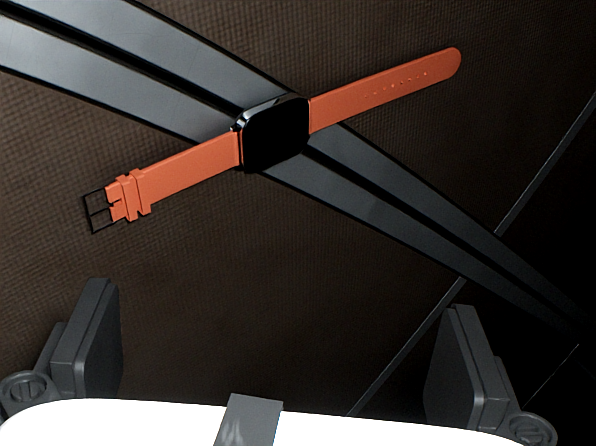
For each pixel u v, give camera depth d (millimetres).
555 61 365
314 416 108
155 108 276
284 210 361
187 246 349
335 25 281
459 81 343
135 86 264
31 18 231
